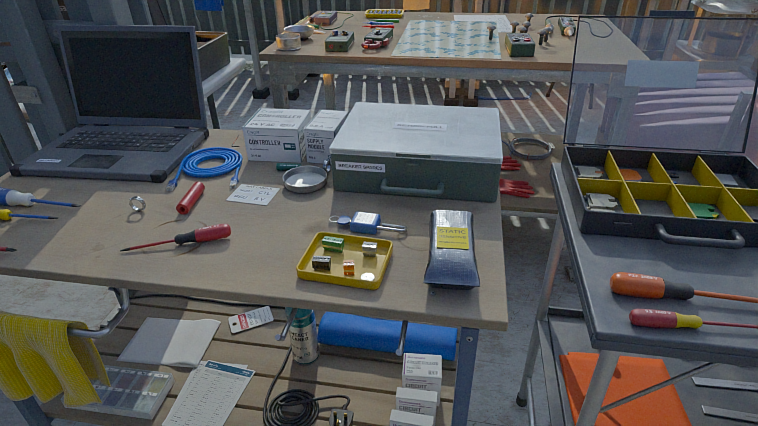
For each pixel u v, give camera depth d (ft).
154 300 4.501
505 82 12.497
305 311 3.550
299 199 2.920
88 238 2.623
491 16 6.510
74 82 3.670
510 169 6.453
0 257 2.497
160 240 2.595
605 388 2.367
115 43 3.520
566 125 3.275
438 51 5.085
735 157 3.112
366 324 3.957
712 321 2.076
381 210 2.801
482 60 4.823
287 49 5.223
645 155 3.205
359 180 2.914
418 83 12.560
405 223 2.686
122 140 3.532
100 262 2.447
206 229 2.533
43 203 2.937
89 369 2.776
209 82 5.240
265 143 3.275
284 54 5.139
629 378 3.429
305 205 2.862
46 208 2.889
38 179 3.193
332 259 2.416
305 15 12.398
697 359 2.068
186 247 2.539
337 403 3.550
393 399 3.570
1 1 3.613
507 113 10.743
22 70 3.904
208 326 4.160
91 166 3.196
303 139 3.339
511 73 4.904
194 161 3.288
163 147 3.415
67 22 3.846
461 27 5.975
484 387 4.805
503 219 7.266
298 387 3.673
